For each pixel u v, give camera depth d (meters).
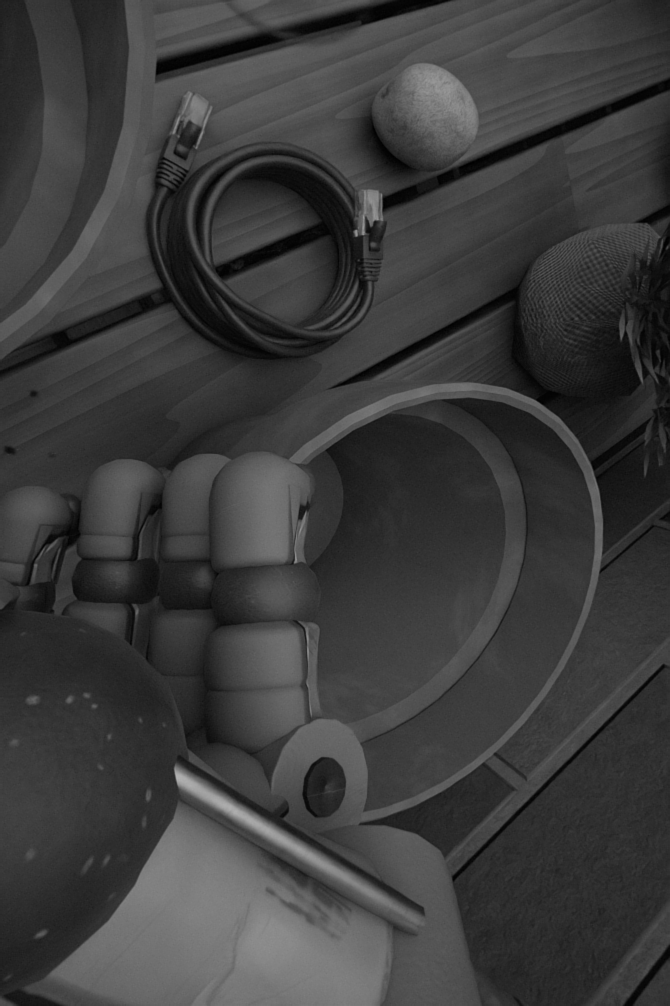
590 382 0.364
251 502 0.073
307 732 0.065
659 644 0.333
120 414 0.267
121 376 0.263
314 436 0.152
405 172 0.311
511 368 0.392
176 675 0.080
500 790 0.291
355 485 0.326
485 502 0.261
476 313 0.380
